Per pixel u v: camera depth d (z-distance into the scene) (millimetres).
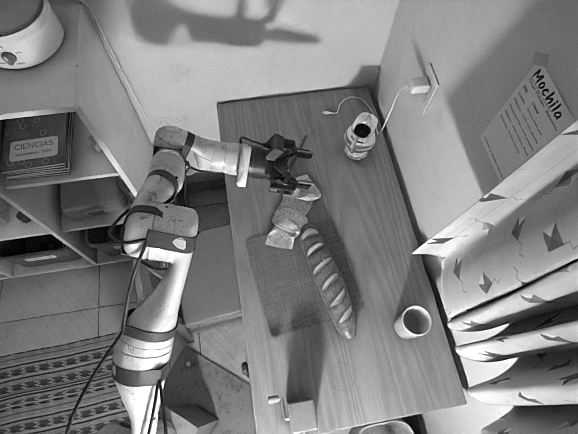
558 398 509
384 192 1275
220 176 1863
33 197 1285
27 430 1517
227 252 1451
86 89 928
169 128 888
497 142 805
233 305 1375
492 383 659
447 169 1022
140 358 651
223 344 1665
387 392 1039
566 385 473
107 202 1403
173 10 1062
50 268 1704
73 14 943
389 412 1020
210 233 1478
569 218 451
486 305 646
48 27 847
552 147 462
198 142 903
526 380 572
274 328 1093
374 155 1329
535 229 517
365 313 1119
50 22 852
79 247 1570
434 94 1032
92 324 1681
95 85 993
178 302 672
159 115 1419
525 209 579
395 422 1385
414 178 1230
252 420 1542
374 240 1208
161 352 667
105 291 1738
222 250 1453
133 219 612
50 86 856
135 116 1347
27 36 818
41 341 1648
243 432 1524
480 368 996
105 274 1768
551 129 661
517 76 724
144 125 1453
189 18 1091
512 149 763
